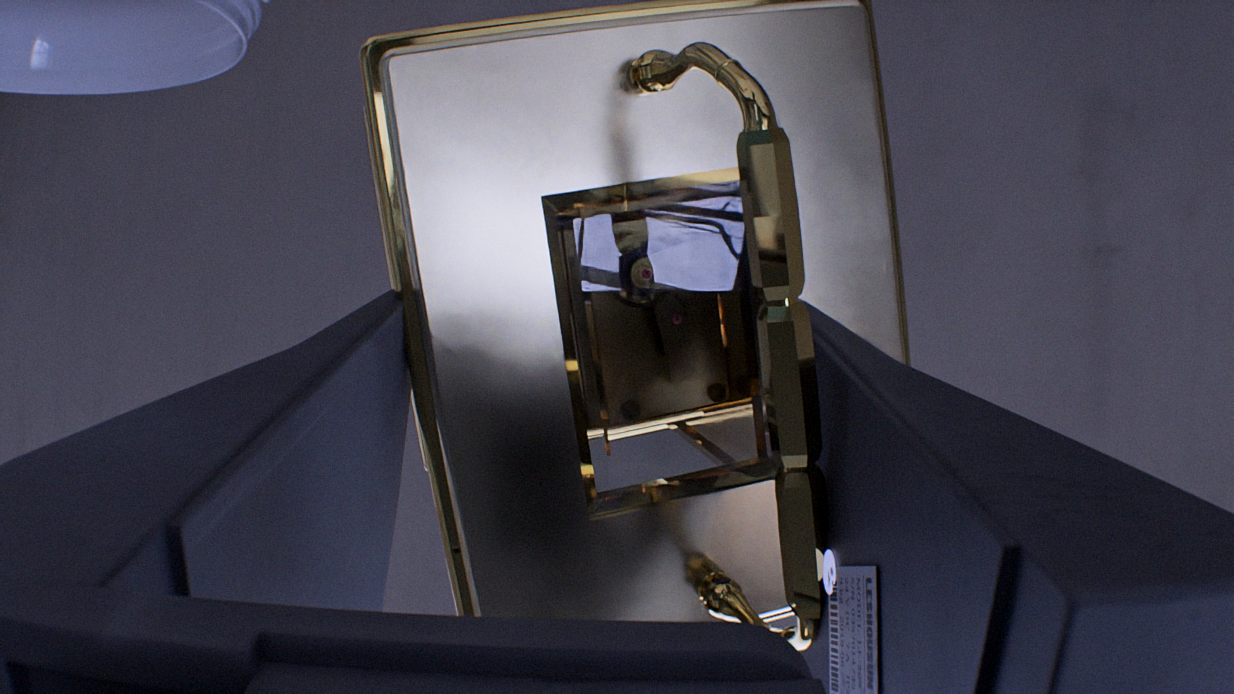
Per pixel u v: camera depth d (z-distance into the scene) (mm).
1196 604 58
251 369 96
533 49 123
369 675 51
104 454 73
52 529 61
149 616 52
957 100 396
